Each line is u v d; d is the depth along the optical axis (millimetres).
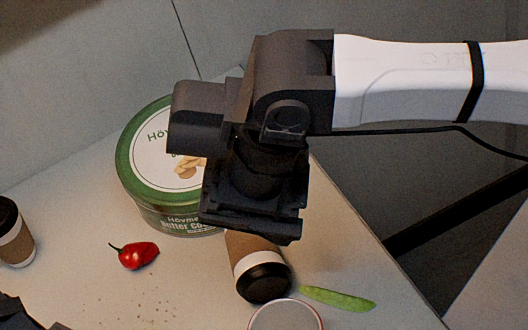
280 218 915
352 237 1141
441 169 1770
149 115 1257
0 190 1357
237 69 1363
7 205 1198
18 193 1348
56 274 1241
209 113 800
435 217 1864
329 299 1096
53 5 1172
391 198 1772
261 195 888
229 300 1139
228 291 1147
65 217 1295
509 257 1143
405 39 1477
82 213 1290
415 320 1054
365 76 740
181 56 1316
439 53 745
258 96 756
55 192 1327
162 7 1243
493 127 1740
